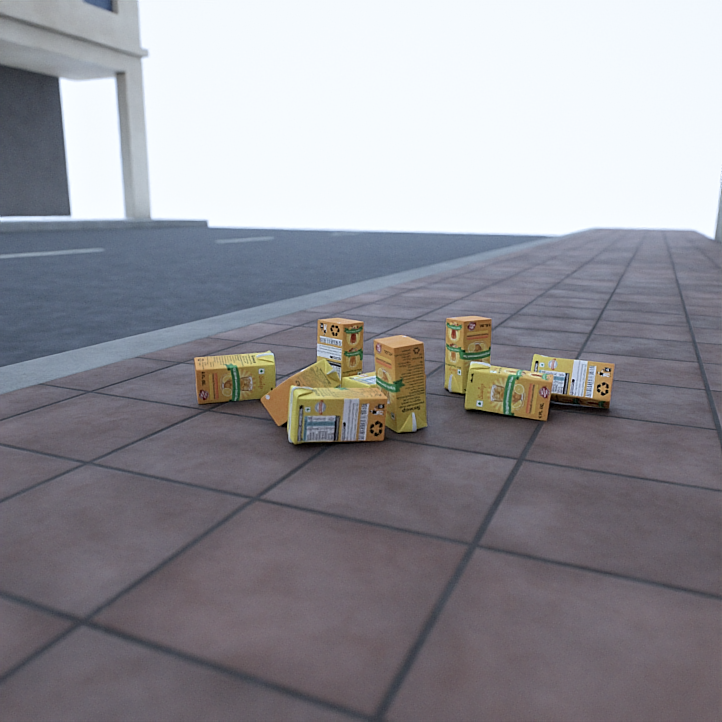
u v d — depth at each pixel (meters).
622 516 0.567
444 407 0.873
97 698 0.350
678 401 0.913
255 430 0.775
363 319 1.559
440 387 0.971
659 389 0.974
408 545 0.514
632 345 1.292
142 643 0.395
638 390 0.967
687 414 0.855
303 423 0.710
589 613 0.429
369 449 0.718
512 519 0.559
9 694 0.352
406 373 0.756
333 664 0.379
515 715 0.342
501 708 0.347
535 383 0.812
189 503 0.582
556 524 0.551
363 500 0.592
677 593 0.453
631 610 0.433
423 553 0.502
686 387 0.986
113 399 0.892
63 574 0.468
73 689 0.357
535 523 0.552
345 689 0.359
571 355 1.196
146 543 0.512
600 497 0.604
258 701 0.350
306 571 0.475
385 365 0.767
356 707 0.346
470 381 0.837
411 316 1.610
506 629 0.412
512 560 0.493
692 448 0.732
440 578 0.468
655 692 0.359
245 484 0.624
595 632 0.410
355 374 0.906
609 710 0.346
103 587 0.453
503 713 0.343
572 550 0.509
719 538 0.530
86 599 0.439
